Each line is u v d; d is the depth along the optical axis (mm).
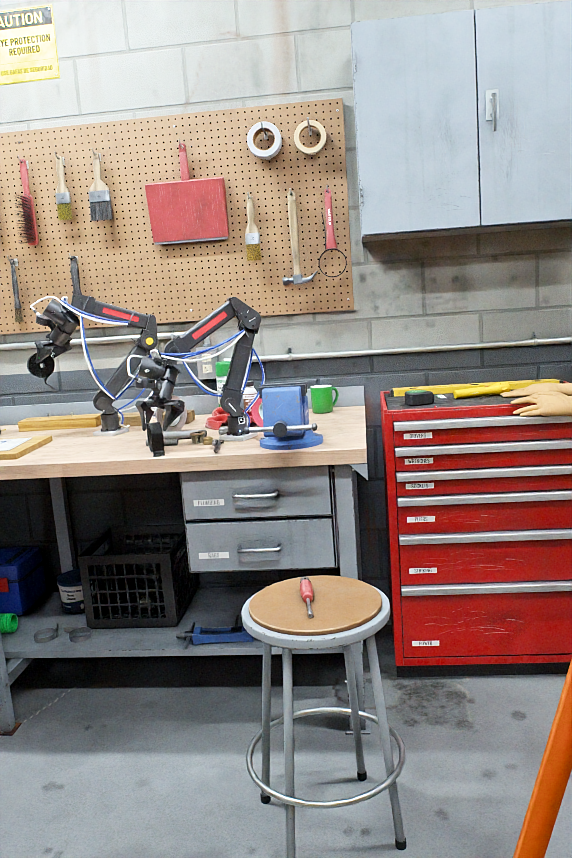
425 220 2356
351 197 2654
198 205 2638
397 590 2459
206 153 2652
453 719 2280
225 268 2723
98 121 2688
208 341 2779
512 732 2191
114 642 2515
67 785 2091
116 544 2900
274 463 2077
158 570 2905
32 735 2352
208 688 2568
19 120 2714
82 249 2760
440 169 2323
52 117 2701
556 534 2344
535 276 2644
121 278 2766
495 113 2237
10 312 2832
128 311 2490
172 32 2606
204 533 2168
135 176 2691
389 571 2730
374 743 2189
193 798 2001
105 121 2686
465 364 2726
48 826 1927
